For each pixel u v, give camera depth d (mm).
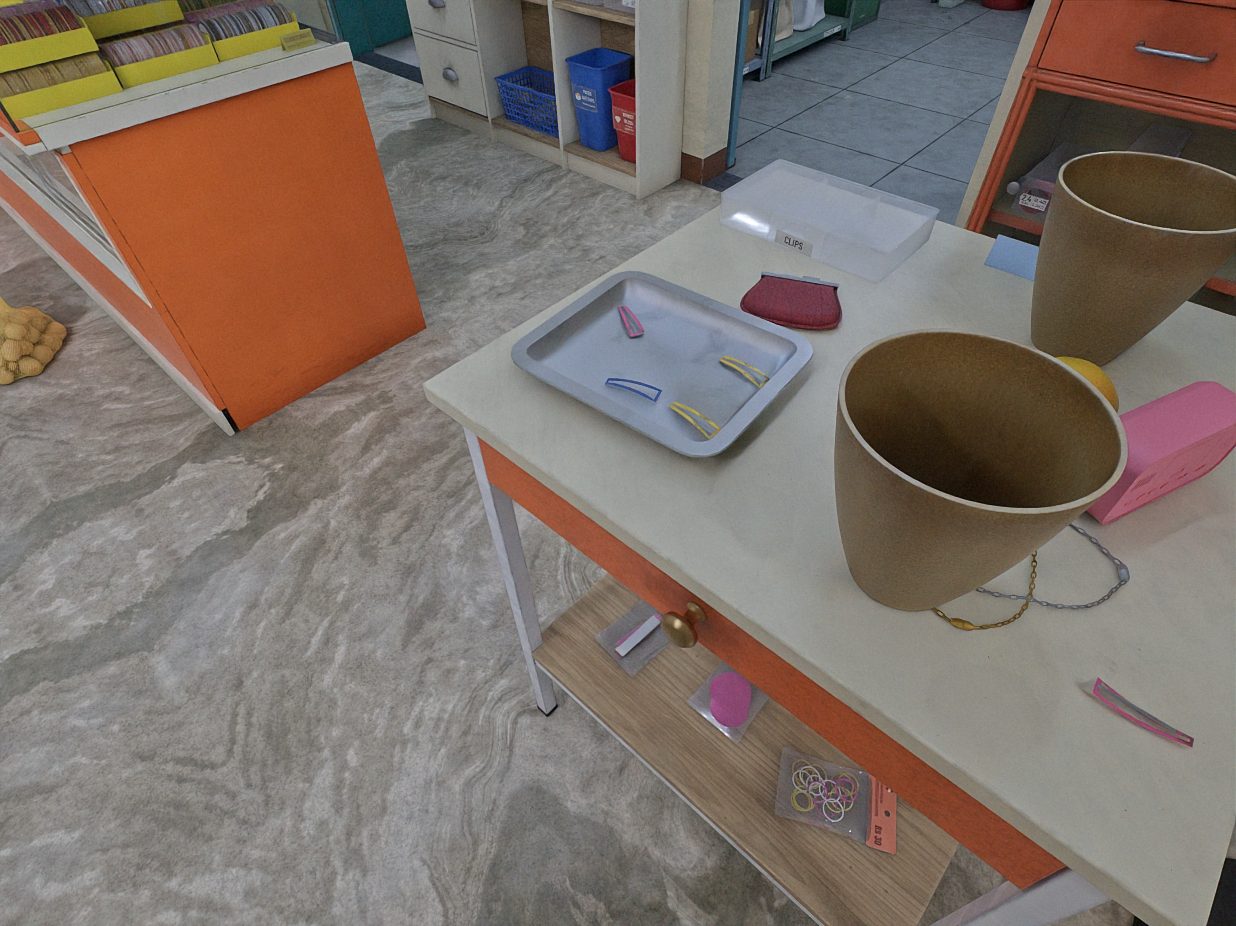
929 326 694
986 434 451
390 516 1518
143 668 1280
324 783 1129
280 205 1525
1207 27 1134
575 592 1370
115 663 1288
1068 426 401
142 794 1124
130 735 1192
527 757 1149
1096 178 615
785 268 776
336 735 1183
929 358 437
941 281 750
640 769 1131
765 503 539
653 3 2114
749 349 672
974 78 3322
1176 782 390
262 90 1388
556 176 2689
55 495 1587
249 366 1656
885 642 454
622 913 993
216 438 1706
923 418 465
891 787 501
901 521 367
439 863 1043
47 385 1868
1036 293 631
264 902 1014
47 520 1535
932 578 398
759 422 603
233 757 1162
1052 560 496
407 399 1790
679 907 996
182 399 1813
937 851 828
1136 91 1241
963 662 443
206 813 1101
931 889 801
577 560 1423
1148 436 475
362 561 1436
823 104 3140
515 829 1073
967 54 3570
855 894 800
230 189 1433
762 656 525
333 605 1363
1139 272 538
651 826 1071
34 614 1367
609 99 2470
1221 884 984
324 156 1545
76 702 1237
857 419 449
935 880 807
